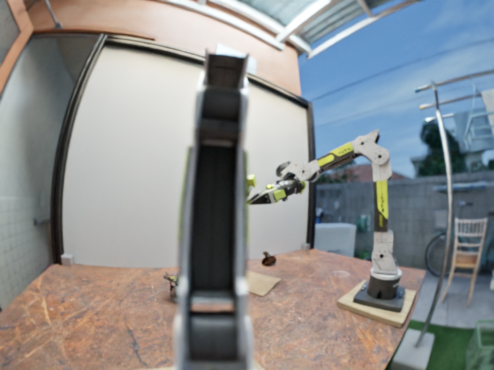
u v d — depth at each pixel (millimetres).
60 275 328
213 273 176
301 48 1297
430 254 1525
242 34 1028
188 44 820
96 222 510
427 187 1898
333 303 396
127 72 585
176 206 674
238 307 136
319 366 186
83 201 490
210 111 197
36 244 744
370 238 2721
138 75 610
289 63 1254
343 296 400
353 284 491
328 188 3701
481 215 976
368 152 413
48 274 297
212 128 180
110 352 165
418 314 857
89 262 474
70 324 179
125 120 586
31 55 403
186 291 137
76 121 480
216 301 141
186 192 169
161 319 311
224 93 197
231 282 172
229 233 194
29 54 380
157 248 619
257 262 784
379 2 658
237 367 128
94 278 399
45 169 938
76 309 232
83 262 461
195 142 186
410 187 2172
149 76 636
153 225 621
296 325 321
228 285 175
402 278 440
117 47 552
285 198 599
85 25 494
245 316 126
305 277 600
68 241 440
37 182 821
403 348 521
